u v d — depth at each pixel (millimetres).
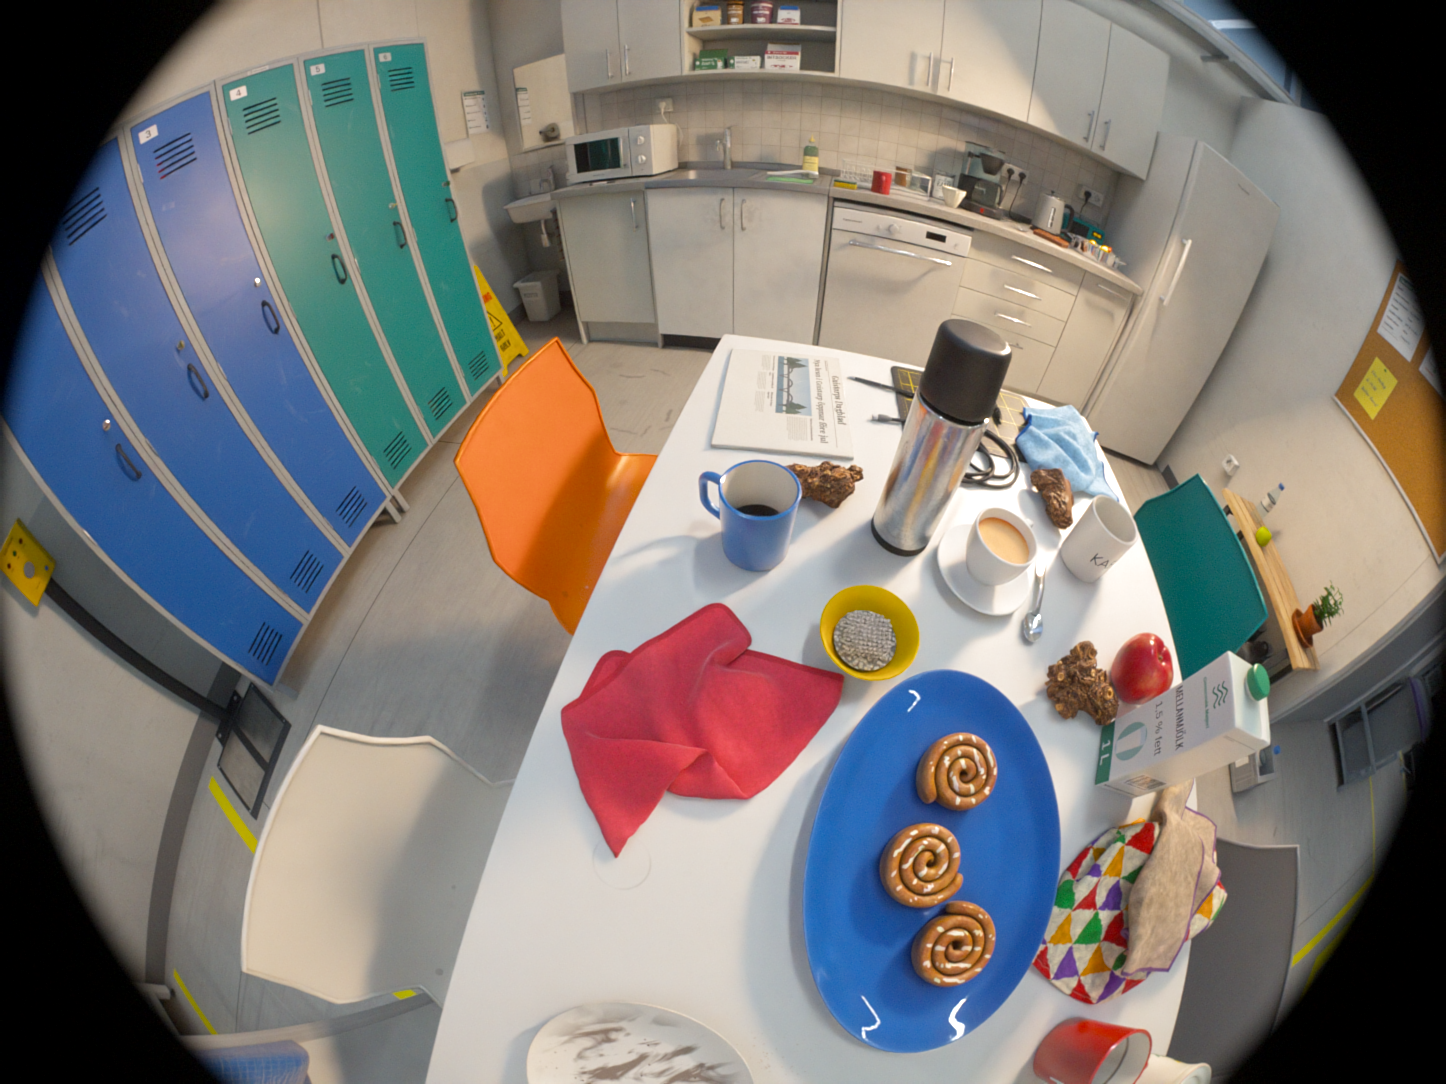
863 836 302
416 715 1032
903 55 941
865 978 219
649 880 289
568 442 796
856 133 1490
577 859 296
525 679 1128
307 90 389
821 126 1506
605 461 906
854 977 220
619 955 245
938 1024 175
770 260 1687
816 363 733
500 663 1154
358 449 1205
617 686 395
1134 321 1242
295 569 1088
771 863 298
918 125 1356
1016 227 1275
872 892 271
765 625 437
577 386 780
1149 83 490
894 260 1528
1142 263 1092
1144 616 414
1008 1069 130
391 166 870
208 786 688
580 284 1983
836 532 509
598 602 454
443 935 375
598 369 2103
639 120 1625
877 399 679
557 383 727
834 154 1613
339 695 1036
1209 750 176
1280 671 667
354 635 1177
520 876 281
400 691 1073
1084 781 305
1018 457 596
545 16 1073
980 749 317
